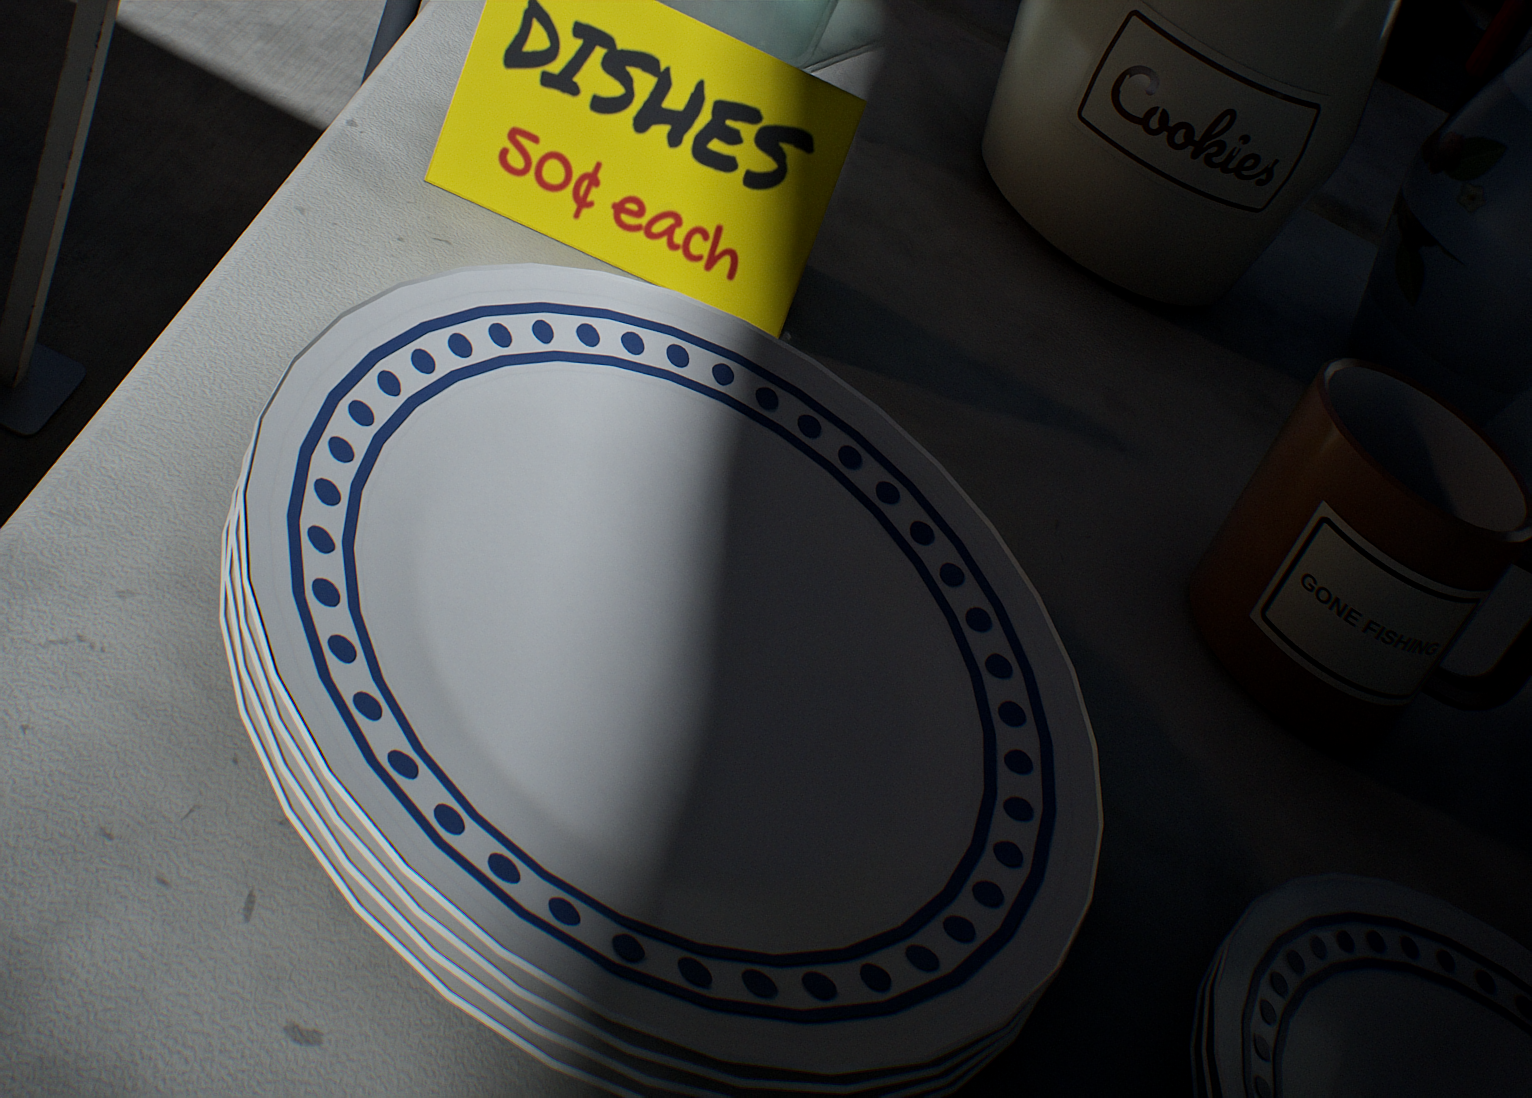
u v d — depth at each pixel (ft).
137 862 1.428
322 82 7.113
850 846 1.627
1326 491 2.083
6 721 1.475
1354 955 1.798
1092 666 2.102
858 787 1.685
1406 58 4.330
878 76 3.093
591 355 1.960
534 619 1.672
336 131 2.291
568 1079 1.439
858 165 2.810
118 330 5.601
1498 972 1.856
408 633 1.582
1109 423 2.532
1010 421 2.428
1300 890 1.807
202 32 7.033
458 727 1.530
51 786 1.448
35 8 6.704
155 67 6.729
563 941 1.372
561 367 1.932
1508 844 2.186
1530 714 2.419
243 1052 1.352
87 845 1.423
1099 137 2.721
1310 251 3.283
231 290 1.973
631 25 2.266
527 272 1.982
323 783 1.404
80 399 5.324
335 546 1.596
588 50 2.268
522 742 1.559
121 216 6.012
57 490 1.670
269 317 1.965
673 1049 1.360
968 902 1.591
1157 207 2.731
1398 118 4.041
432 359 1.834
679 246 2.311
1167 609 2.251
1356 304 3.187
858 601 1.881
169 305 5.778
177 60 6.821
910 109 3.045
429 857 1.375
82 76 4.799
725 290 2.323
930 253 2.691
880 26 3.260
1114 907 1.828
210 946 1.401
